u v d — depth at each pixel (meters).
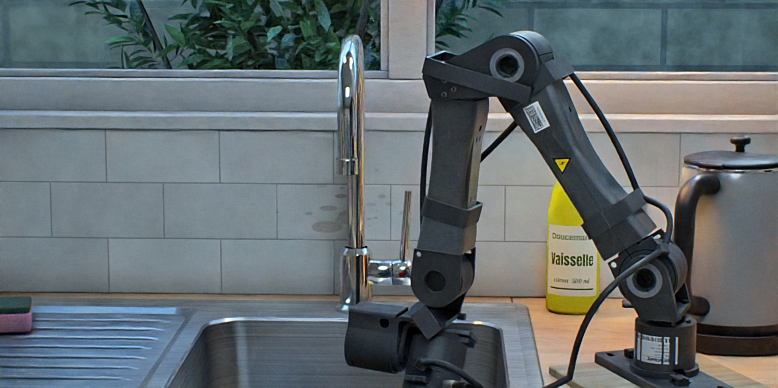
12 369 1.852
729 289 1.902
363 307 1.859
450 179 1.778
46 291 2.224
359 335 1.845
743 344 1.895
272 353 2.077
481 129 1.795
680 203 1.855
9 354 1.907
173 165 2.189
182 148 2.185
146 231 2.205
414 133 2.170
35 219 2.209
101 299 2.167
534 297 2.208
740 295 1.901
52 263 2.217
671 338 1.722
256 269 2.208
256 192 2.191
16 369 1.852
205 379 2.017
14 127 2.186
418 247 1.804
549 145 1.737
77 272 2.218
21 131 2.190
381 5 2.203
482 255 2.193
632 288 1.718
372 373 2.074
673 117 2.156
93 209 2.203
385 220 2.190
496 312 2.104
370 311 1.844
